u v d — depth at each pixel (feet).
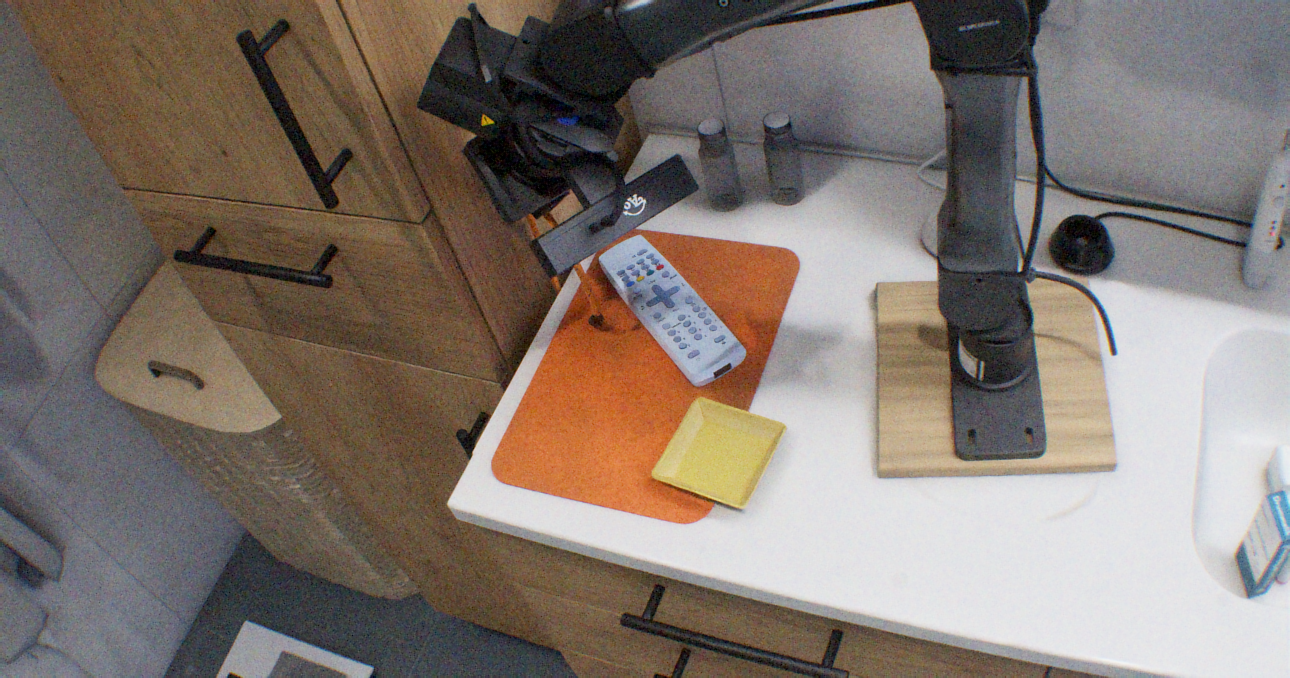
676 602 3.068
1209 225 3.043
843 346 3.085
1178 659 2.249
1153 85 2.828
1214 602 2.309
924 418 2.817
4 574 4.479
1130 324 2.892
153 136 2.978
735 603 2.910
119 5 2.519
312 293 3.357
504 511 2.988
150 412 5.011
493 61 2.340
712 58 3.510
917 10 1.875
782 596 2.658
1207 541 2.760
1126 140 3.038
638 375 3.175
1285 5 2.355
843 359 3.056
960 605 2.507
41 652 5.154
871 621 2.583
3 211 4.599
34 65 4.572
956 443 2.708
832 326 3.139
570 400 3.173
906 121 3.387
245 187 3.005
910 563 2.613
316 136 2.671
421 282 3.042
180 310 5.304
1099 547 2.500
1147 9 2.633
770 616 2.893
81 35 2.693
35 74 4.593
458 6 2.753
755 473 2.855
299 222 3.042
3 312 4.712
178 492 6.111
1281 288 2.823
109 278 5.357
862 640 2.797
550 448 3.079
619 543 2.844
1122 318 2.912
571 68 2.256
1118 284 2.990
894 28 3.111
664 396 3.106
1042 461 2.647
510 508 2.990
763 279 3.302
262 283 3.443
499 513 2.987
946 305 2.580
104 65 2.773
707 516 2.836
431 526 4.633
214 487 5.699
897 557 2.632
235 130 2.789
